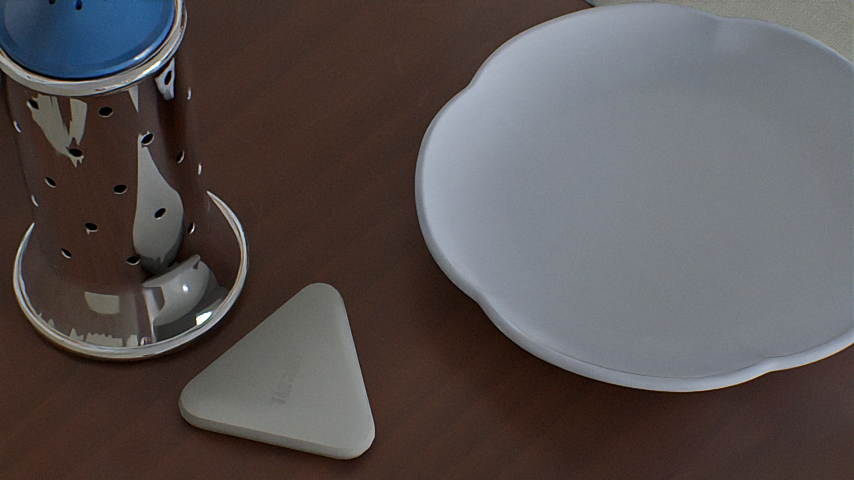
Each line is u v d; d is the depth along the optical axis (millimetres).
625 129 483
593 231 465
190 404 441
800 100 484
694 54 492
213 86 502
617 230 465
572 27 490
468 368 452
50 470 438
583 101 488
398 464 438
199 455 440
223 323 460
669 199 470
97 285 445
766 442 440
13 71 401
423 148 466
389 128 493
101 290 445
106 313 448
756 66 489
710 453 438
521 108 484
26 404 448
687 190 472
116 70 399
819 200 470
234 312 462
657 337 448
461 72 504
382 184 483
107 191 421
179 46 407
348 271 468
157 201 429
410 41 510
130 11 402
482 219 466
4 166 488
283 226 476
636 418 444
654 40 493
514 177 475
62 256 442
